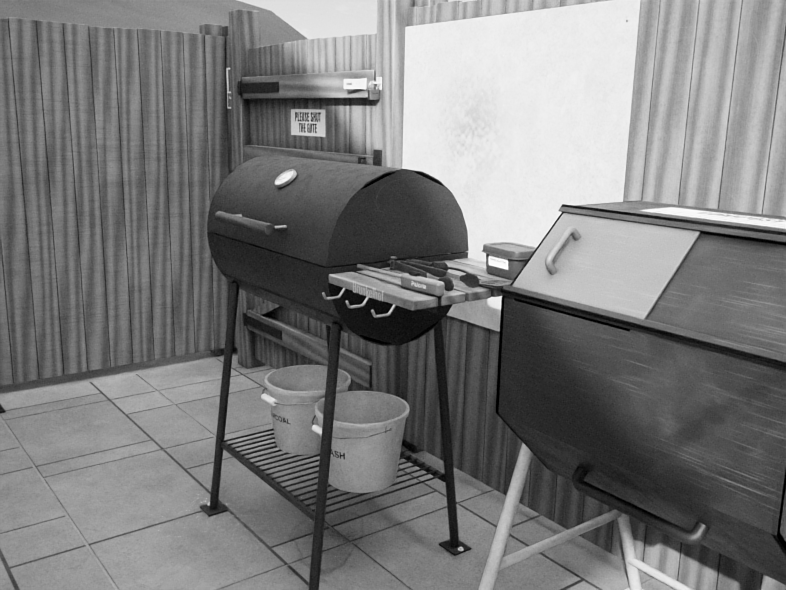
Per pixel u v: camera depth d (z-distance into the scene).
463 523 2.330
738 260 1.184
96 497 2.446
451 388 2.570
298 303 1.933
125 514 2.346
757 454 1.072
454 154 2.417
